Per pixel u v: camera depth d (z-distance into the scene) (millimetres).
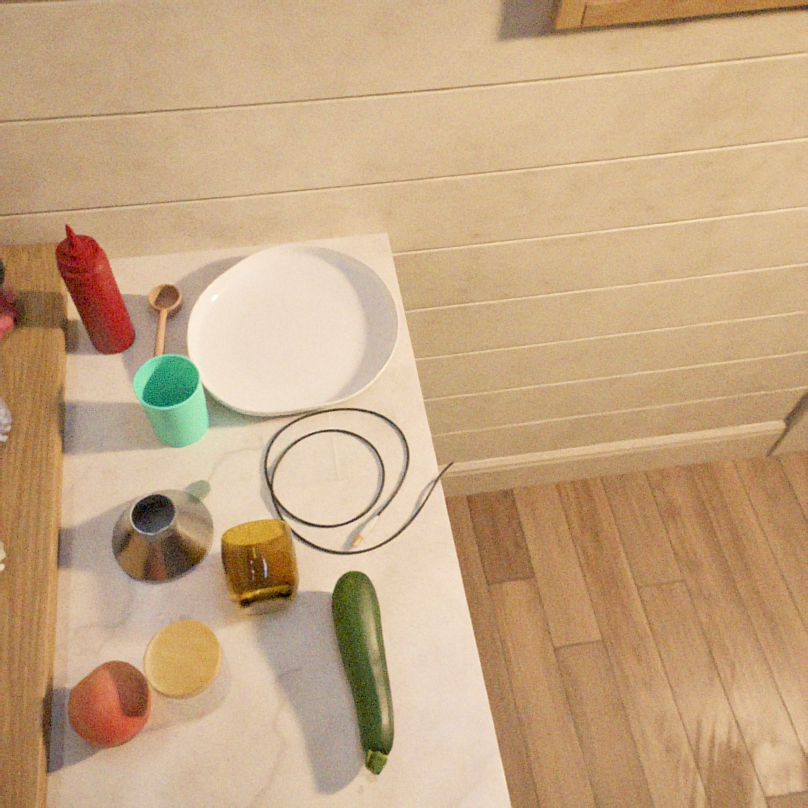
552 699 1820
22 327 1094
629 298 1518
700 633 1905
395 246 1303
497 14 1008
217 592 982
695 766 1765
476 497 2054
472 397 1709
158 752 894
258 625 964
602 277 1454
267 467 1066
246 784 882
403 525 1033
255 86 1033
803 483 2106
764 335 1698
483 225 1298
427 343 1528
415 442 1092
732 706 1828
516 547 1992
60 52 960
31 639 894
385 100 1080
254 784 882
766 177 1319
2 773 830
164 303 1187
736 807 1730
